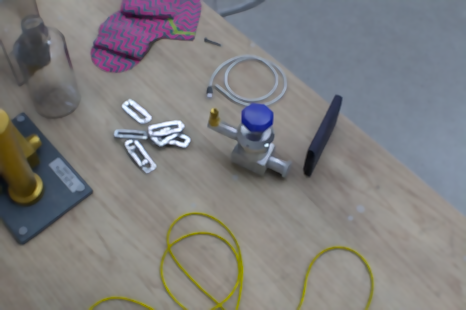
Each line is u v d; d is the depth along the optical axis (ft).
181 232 2.661
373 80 6.986
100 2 3.412
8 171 2.452
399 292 2.533
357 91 6.891
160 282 2.535
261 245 2.638
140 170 2.825
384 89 6.919
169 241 2.636
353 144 2.933
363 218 2.719
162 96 3.059
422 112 6.758
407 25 7.489
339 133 2.966
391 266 2.597
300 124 2.989
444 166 6.378
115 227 2.665
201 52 3.224
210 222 2.691
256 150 2.662
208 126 2.777
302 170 2.847
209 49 3.237
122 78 3.116
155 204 2.732
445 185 6.252
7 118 2.260
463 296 2.526
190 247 2.624
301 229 2.683
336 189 2.797
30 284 2.510
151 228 2.667
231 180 2.809
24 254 2.582
